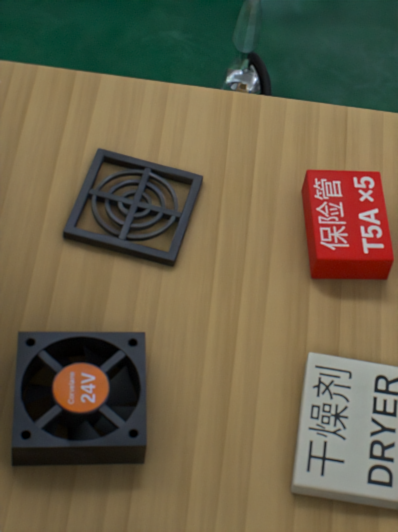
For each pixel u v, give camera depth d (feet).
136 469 1.680
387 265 1.915
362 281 1.936
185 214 1.936
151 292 1.857
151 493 1.663
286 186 2.026
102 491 1.653
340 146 2.099
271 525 1.664
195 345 1.814
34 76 2.078
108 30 5.622
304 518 1.679
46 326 1.791
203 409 1.753
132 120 2.055
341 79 5.685
